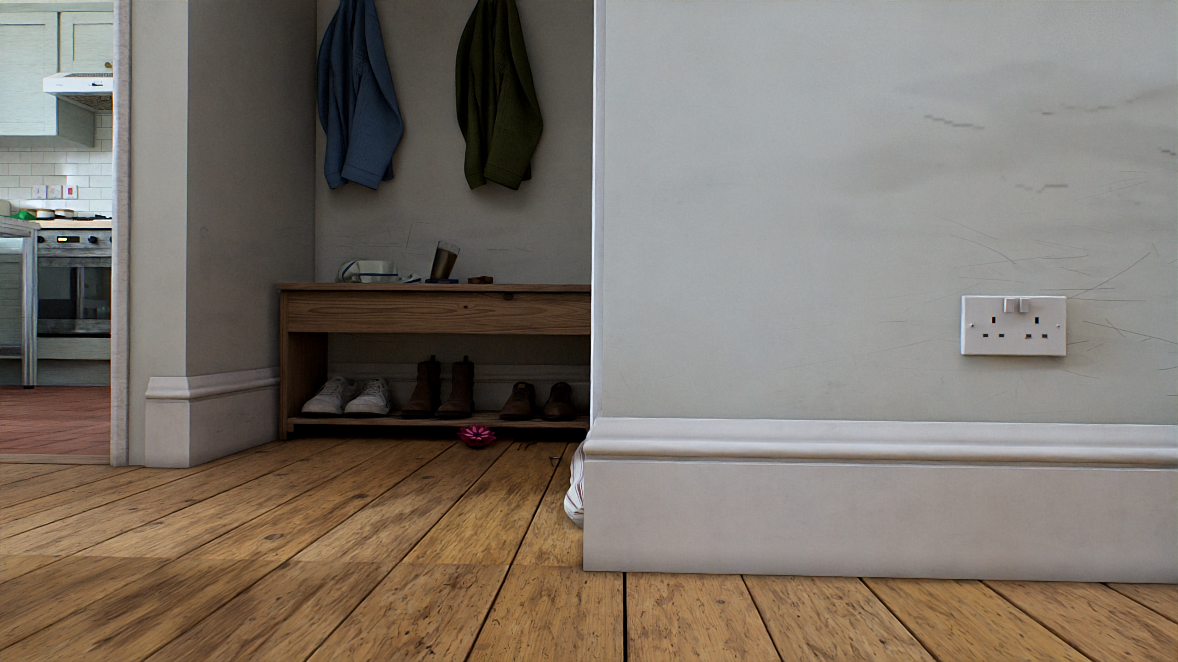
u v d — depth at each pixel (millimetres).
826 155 1142
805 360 1144
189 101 1946
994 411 1133
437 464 1998
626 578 1106
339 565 1150
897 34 1137
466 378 2551
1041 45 1129
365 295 2381
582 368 2700
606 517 1132
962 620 954
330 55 2662
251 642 869
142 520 1403
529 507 1530
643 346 1154
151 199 1942
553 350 2714
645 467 1129
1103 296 1126
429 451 2202
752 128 1146
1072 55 1127
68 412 3094
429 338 2732
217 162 2083
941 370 1136
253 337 2295
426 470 1913
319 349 2643
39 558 1172
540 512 1491
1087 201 1127
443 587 1057
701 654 848
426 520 1422
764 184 1146
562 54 2710
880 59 1138
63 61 4582
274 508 1514
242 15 2212
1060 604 1013
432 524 1395
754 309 1147
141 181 1943
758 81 1146
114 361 1927
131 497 1587
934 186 1136
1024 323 1122
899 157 1138
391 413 2556
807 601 1016
